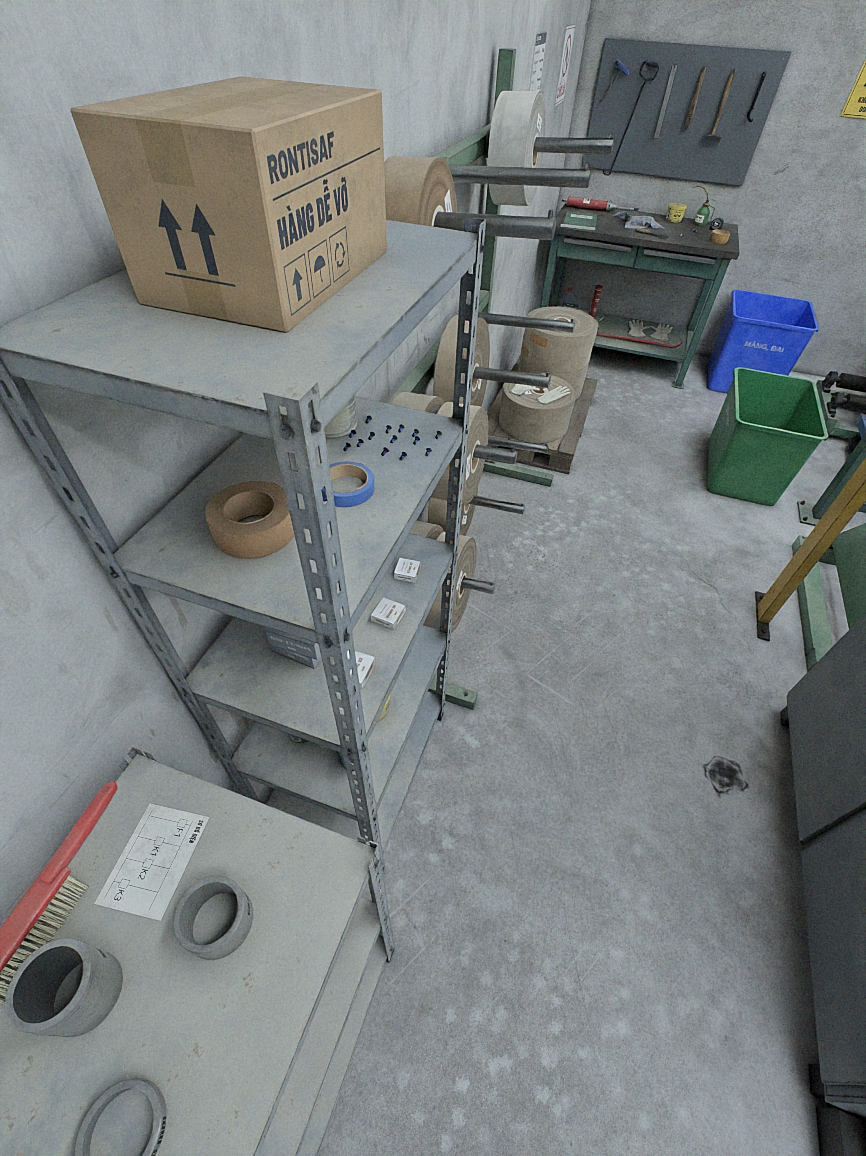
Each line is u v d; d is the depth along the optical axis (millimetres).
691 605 2460
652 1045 1433
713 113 3206
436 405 1584
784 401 3088
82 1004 656
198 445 1003
